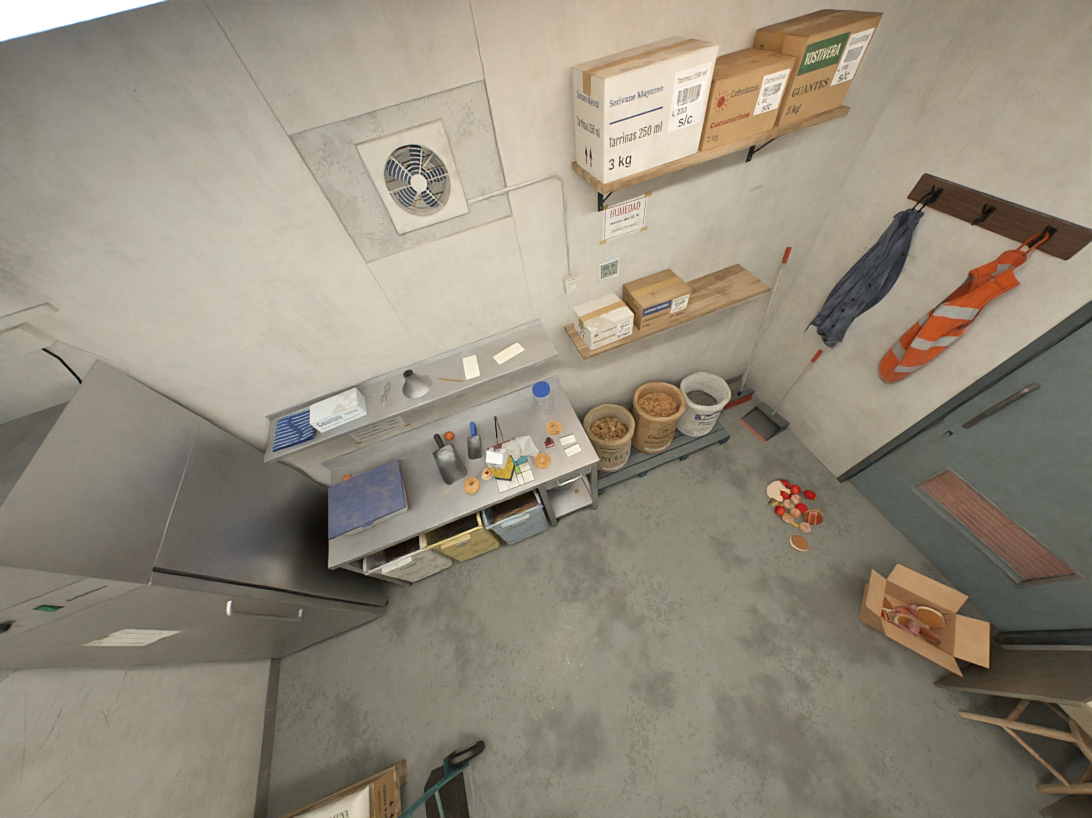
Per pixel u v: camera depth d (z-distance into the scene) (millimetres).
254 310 1281
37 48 737
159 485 1222
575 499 2489
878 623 1924
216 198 1013
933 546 2076
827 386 2304
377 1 843
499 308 1646
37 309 1052
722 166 1483
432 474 1982
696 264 1864
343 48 880
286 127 952
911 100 1448
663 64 937
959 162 1383
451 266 1409
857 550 2226
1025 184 1250
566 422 2054
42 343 1103
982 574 1882
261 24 811
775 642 2021
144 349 1254
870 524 2300
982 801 1588
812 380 2398
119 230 994
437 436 2023
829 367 2241
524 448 1986
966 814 1573
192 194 989
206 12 774
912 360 1640
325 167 1058
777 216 1802
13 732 1232
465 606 2370
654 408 2416
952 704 1776
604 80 917
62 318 1103
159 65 806
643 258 1712
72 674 1417
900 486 2135
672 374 2649
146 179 936
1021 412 1511
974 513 2250
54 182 885
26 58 742
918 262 1618
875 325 1891
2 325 1052
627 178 1123
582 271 1647
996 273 1359
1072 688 1346
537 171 1251
